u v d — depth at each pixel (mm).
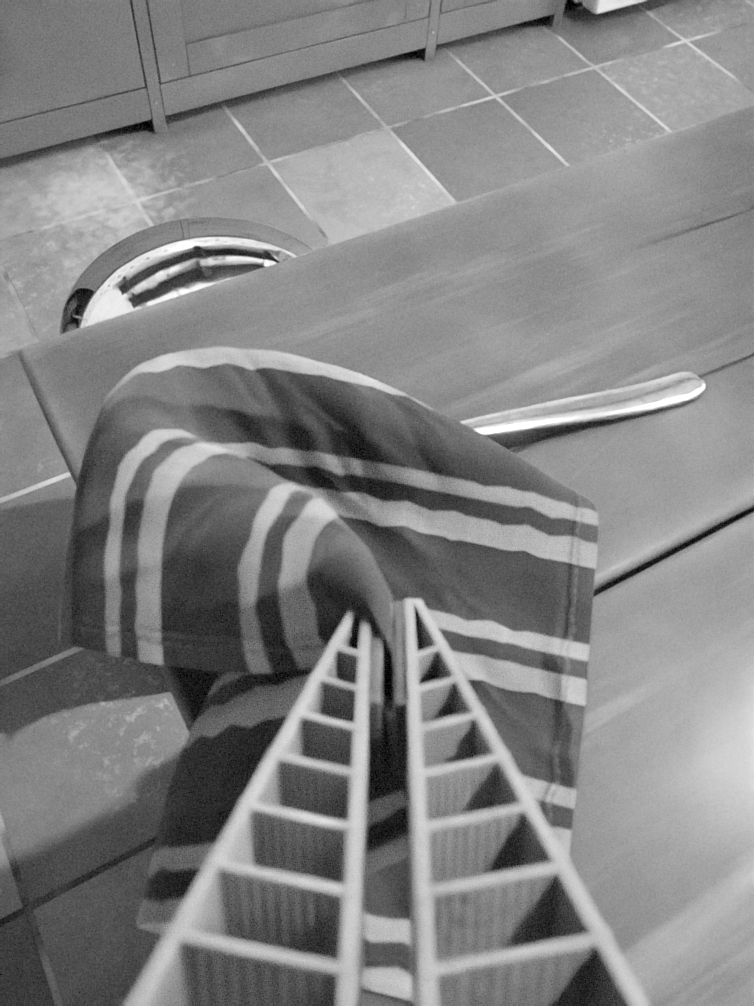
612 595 248
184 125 1610
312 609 158
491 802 114
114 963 856
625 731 226
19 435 1202
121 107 1519
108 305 653
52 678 1013
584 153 1630
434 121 1660
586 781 218
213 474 187
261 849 105
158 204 1484
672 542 259
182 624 176
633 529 260
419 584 242
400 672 133
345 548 156
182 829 183
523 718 225
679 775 220
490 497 247
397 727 127
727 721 229
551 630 238
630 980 81
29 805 934
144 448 196
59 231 1433
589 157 1624
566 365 296
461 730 121
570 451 275
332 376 246
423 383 288
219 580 171
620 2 1836
